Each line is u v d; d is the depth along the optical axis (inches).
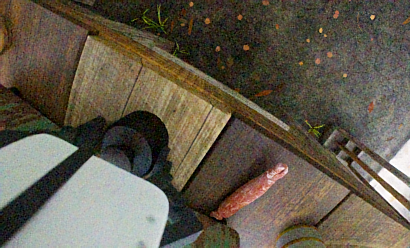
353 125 37.84
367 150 25.80
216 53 37.34
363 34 31.42
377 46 31.62
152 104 8.38
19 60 8.58
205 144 8.67
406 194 41.31
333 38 32.82
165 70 8.98
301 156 8.38
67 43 7.93
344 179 9.65
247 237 10.31
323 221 9.34
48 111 9.37
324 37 33.09
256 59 36.65
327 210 9.04
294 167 8.47
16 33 8.07
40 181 2.69
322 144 37.80
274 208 9.38
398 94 33.85
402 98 33.95
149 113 8.28
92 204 3.07
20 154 3.14
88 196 3.17
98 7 36.77
